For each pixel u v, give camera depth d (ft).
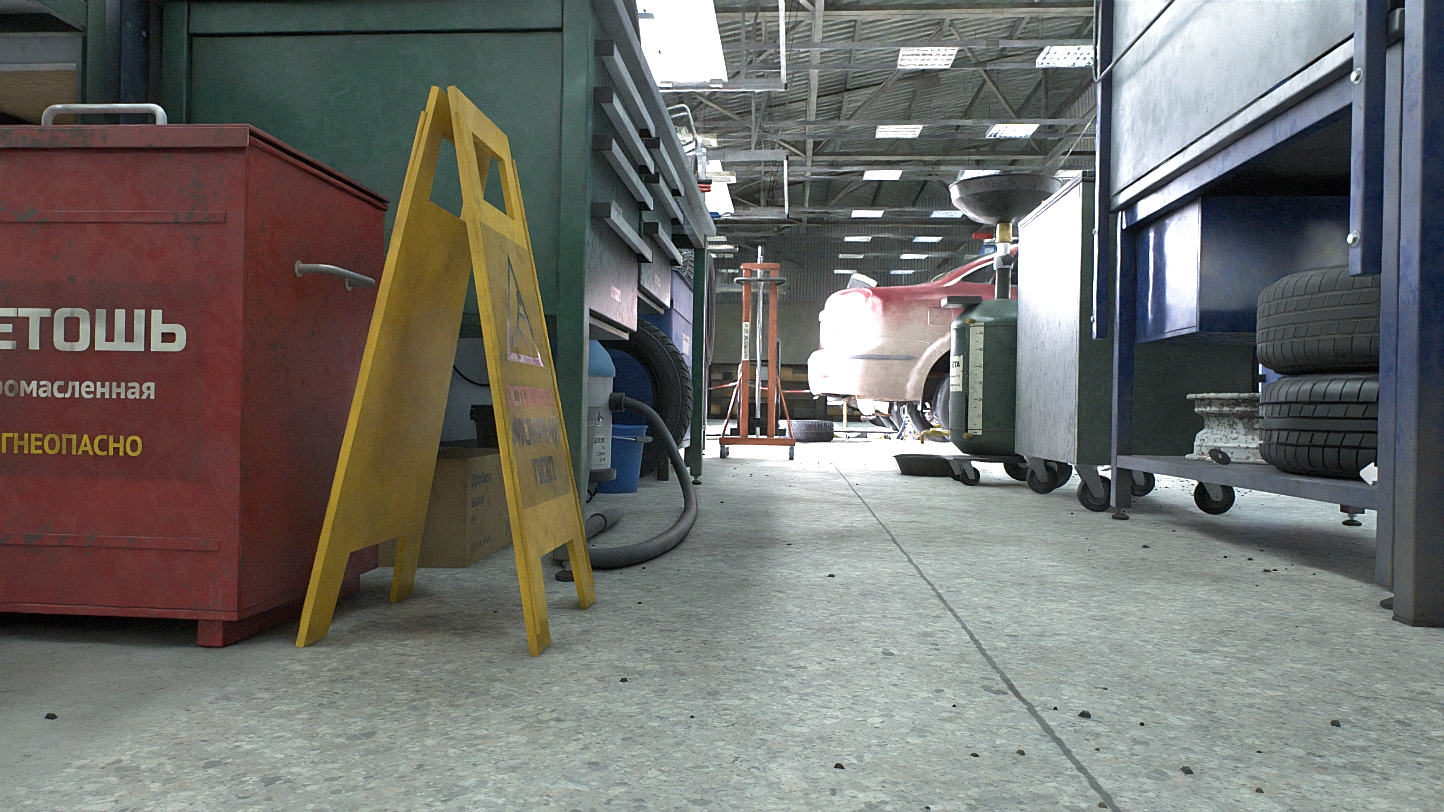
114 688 2.727
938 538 6.399
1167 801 2.063
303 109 4.687
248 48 4.710
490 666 3.033
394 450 3.626
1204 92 6.073
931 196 93.910
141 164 3.187
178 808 1.932
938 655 3.280
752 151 36.830
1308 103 4.995
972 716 2.621
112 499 3.194
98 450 3.197
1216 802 2.063
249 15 4.679
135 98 4.668
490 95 4.608
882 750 2.343
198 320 3.170
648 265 6.543
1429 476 3.885
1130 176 7.386
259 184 3.238
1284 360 5.339
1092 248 8.266
